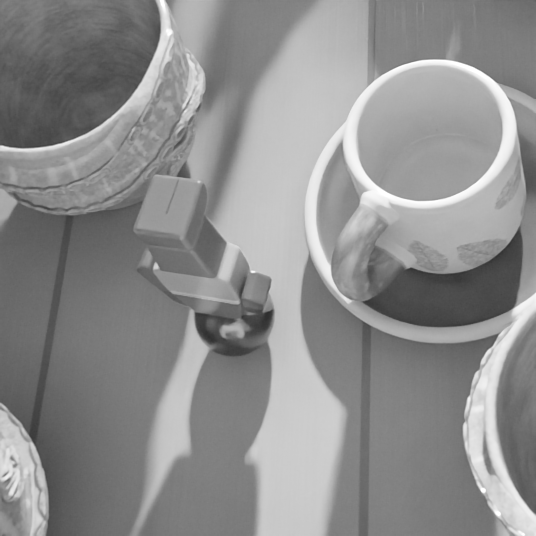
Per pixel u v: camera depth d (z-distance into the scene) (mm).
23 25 489
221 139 508
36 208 461
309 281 465
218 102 518
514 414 377
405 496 415
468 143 464
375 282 416
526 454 384
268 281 408
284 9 540
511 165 407
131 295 475
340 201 469
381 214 399
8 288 486
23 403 458
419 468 419
